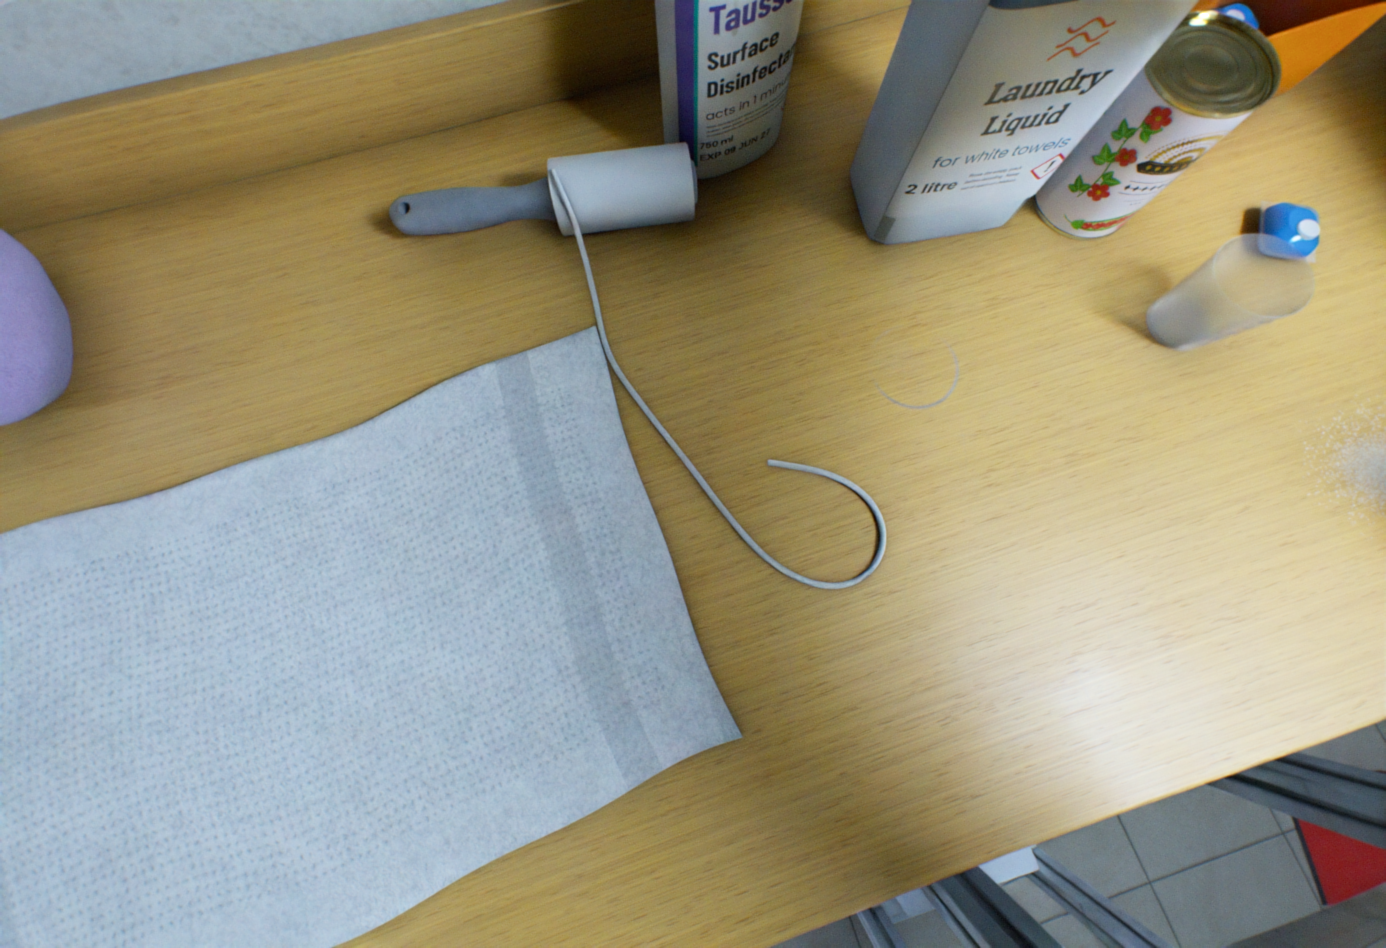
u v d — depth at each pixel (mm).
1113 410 393
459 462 381
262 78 376
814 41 469
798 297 414
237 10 353
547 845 330
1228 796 1159
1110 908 828
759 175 439
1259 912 1113
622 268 419
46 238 425
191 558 366
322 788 334
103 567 364
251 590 361
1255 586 365
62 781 336
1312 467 383
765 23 332
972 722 346
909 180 356
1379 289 414
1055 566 368
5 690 348
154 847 328
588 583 362
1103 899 849
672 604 357
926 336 406
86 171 399
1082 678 352
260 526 370
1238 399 395
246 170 430
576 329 408
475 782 334
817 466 384
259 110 394
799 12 345
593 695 346
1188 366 401
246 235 426
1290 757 492
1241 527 374
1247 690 350
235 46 370
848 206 432
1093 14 264
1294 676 352
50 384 378
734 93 367
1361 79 458
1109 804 335
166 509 372
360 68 387
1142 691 350
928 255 422
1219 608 362
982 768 340
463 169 440
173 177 420
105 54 355
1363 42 467
